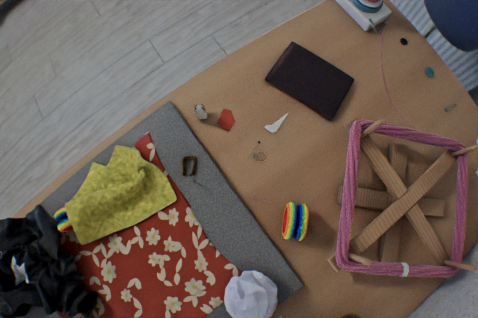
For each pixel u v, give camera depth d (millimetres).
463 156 407
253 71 509
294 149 481
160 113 480
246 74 508
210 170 461
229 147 482
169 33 1548
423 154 479
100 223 423
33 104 1473
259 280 377
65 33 1569
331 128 488
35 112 1462
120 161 458
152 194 449
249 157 478
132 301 418
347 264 374
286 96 500
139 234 440
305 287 437
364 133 411
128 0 1607
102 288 422
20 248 405
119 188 420
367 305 428
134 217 441
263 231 444
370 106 497
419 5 1075
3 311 354
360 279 438
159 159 464
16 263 372
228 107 496
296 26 529
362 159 477
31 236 423
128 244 437
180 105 497
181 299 420
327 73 492
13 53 1554
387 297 430
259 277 385
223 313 417
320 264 444
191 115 493
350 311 427
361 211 460
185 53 1520
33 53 1547
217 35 1542
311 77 490
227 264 432
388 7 544
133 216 442
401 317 422
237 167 475
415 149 481
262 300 346
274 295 365
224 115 491
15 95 1488
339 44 522
